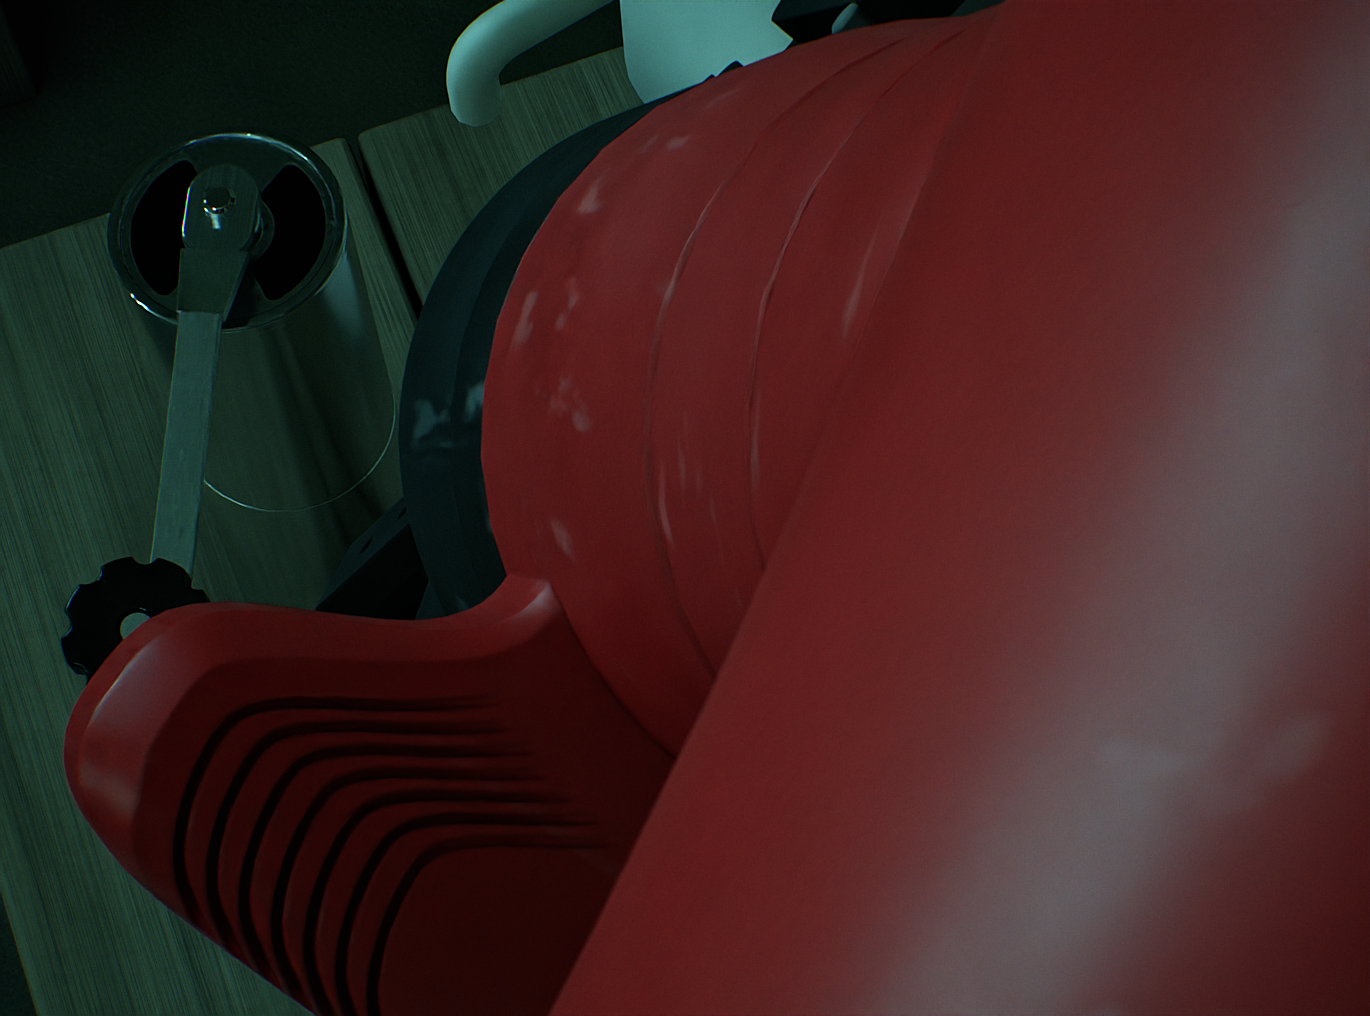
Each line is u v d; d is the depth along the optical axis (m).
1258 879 0.094
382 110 1.755
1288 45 0.109
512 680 0.273
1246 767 0.096
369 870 0.272
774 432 0.213
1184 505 0.103
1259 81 0.110
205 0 1.790
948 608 0.111
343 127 1.751
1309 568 0.098
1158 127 0.114
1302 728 0.096
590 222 0.271
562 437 0.262
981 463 0.114
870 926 0.104
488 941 0.273
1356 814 0.093
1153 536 0.103
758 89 0.261
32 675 0.787
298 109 1.757
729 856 0.115
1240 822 0.095
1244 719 0.097
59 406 0.820
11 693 0.785
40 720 0.782
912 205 0.199
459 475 0.301
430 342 0.319
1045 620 0.106
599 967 0.123
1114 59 0.120
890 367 0.129
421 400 0.319
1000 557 0.110
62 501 0.808
